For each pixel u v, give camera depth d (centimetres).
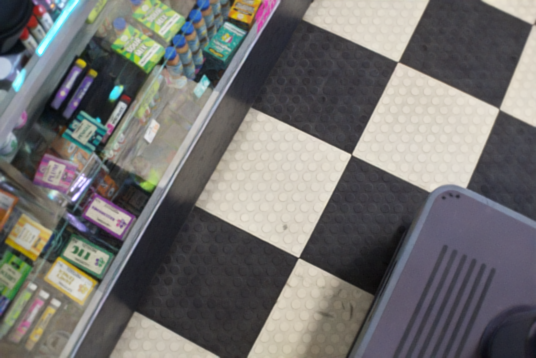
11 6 70.5
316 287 158.3
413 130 170.0
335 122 171.1
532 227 132.7
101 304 129.3
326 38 178.7
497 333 123.8
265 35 153.5
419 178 166.0
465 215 133.9
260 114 172.2
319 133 170.3
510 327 117.4
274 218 163.7
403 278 130.3
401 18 180.2
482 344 125.2
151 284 159.4
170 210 146.8
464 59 176.0
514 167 166.3
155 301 158.1
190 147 138.8
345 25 179.8
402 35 178.5
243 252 161.3
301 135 170.2
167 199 140.9
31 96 72.1
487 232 132.7
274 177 166.9
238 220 163.8
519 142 168.4
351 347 142.3
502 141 168.5
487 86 173.4
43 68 71.8
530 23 179.2
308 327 155.4
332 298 157.4
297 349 153.9
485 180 165.4
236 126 167.8
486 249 131.6
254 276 159.4
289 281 158.9
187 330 155.8
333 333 154.8
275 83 174.9
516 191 164.3
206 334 155.4
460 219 133.6
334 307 156.7
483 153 167.7
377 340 126.7
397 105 172.2
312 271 159.5
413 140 169.1
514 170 166.1
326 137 169.9
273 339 154.7
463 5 181.2
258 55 156.0
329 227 162.7
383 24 179.7
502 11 180.5
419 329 127.0
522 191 164.3
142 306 157.8
